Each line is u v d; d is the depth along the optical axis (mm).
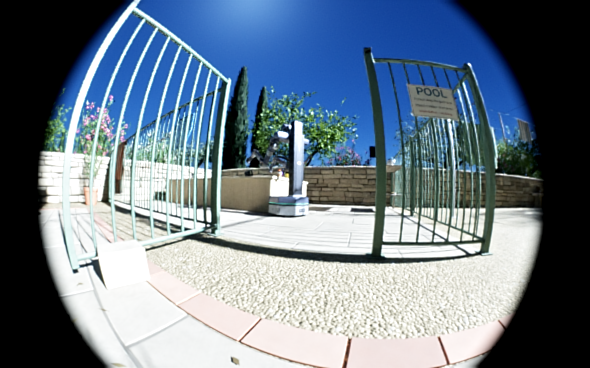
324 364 226
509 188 2379
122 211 1670
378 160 799
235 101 8609
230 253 851
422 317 310
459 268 508
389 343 252
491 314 178
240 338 297
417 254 774
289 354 257
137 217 1456
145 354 163
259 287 545
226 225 1534
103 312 202
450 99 635
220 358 226
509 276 267
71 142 238
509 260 365
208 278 563
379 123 791
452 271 504
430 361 159
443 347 179
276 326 347
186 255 744
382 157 791
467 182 3069
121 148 2063
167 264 607
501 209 2282
